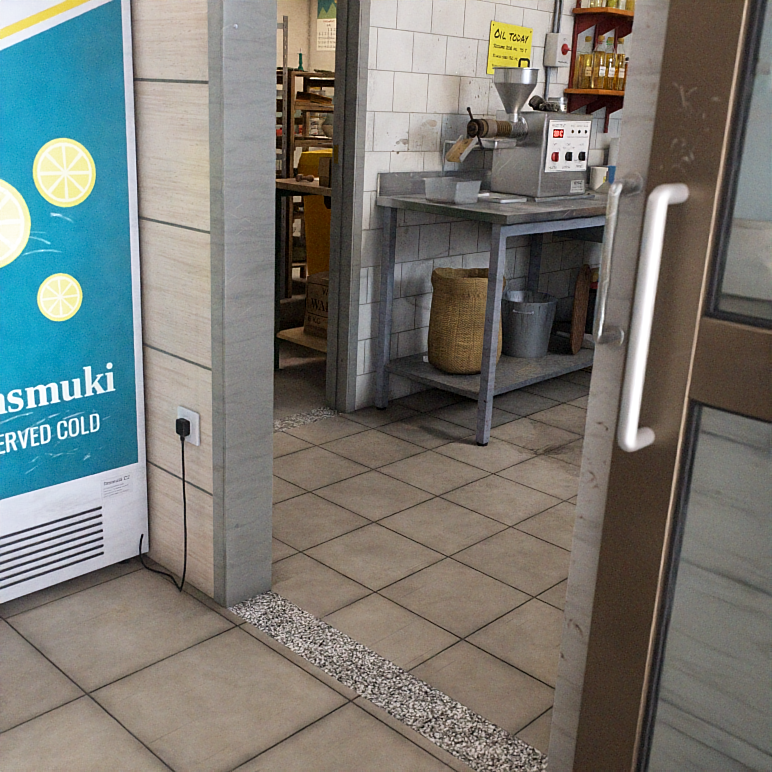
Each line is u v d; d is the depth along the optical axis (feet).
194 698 6.557
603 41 14.012
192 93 6.766
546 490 10.373
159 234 7.402
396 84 11.821
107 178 7.231
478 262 13.913
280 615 7.643
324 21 26.298
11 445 7.183
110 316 7.535
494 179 12.768
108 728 6.215
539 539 9.195
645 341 3.557
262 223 7.018
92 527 7.881
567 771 5.220
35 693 6.538
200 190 6.914
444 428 12.186
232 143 6.652
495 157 12.689
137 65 7.185
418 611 7.800
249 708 6.477
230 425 7.262
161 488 8.106
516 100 11.966
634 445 3.697
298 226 25.721
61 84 6.796
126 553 8.212
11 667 6.814
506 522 9.533
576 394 13.891
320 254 17.279
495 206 11.470
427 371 12.358
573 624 4.999
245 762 5.969
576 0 14.118
